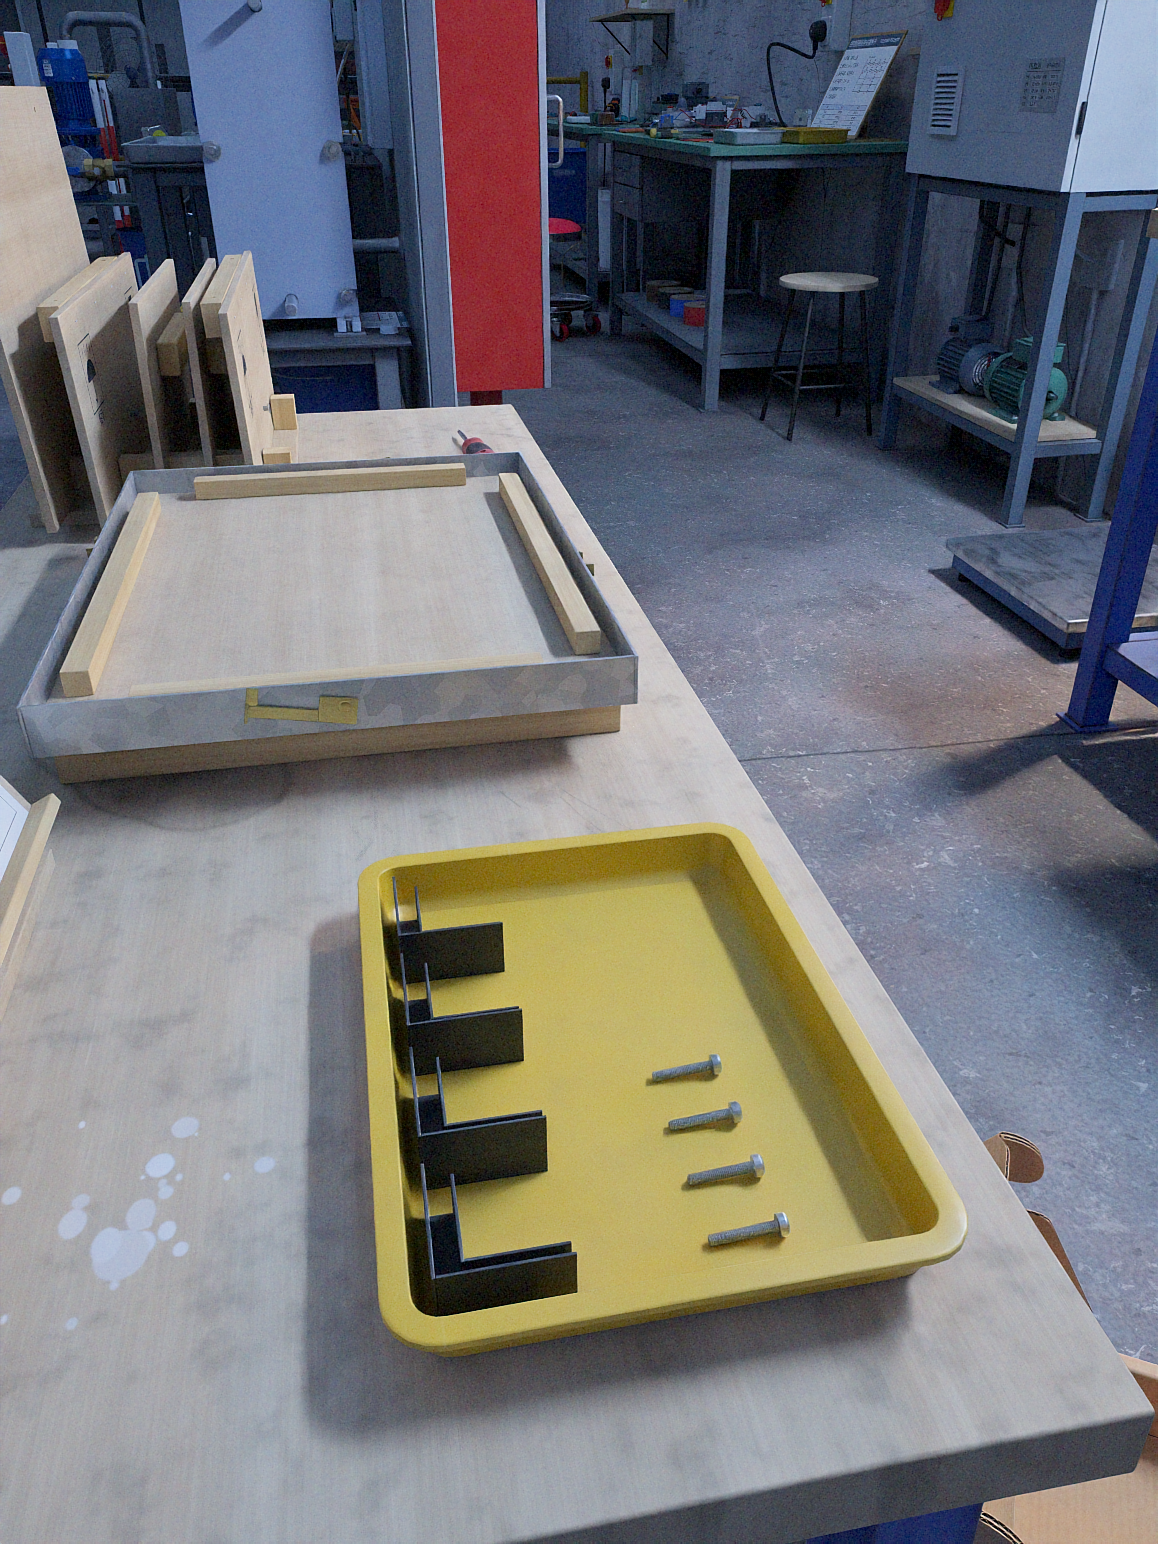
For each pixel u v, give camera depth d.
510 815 0.749
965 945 1.528
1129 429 2.919
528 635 0.855
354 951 0.631
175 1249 0.469
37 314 1.238
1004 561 2.512
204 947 0.634
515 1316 0.409
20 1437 0.406
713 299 3.905
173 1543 0.377
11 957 0.609
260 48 2.334
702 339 4.282
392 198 3.181
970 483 3.323
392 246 2.904
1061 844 1.732
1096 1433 0.411
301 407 2.793
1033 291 3.262
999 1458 0.407
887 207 3.872
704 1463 0.396
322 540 1.038
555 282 6.857
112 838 0.728
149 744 0.733
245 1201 0.489
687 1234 0.469
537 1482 0.391
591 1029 0.571
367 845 0.720
